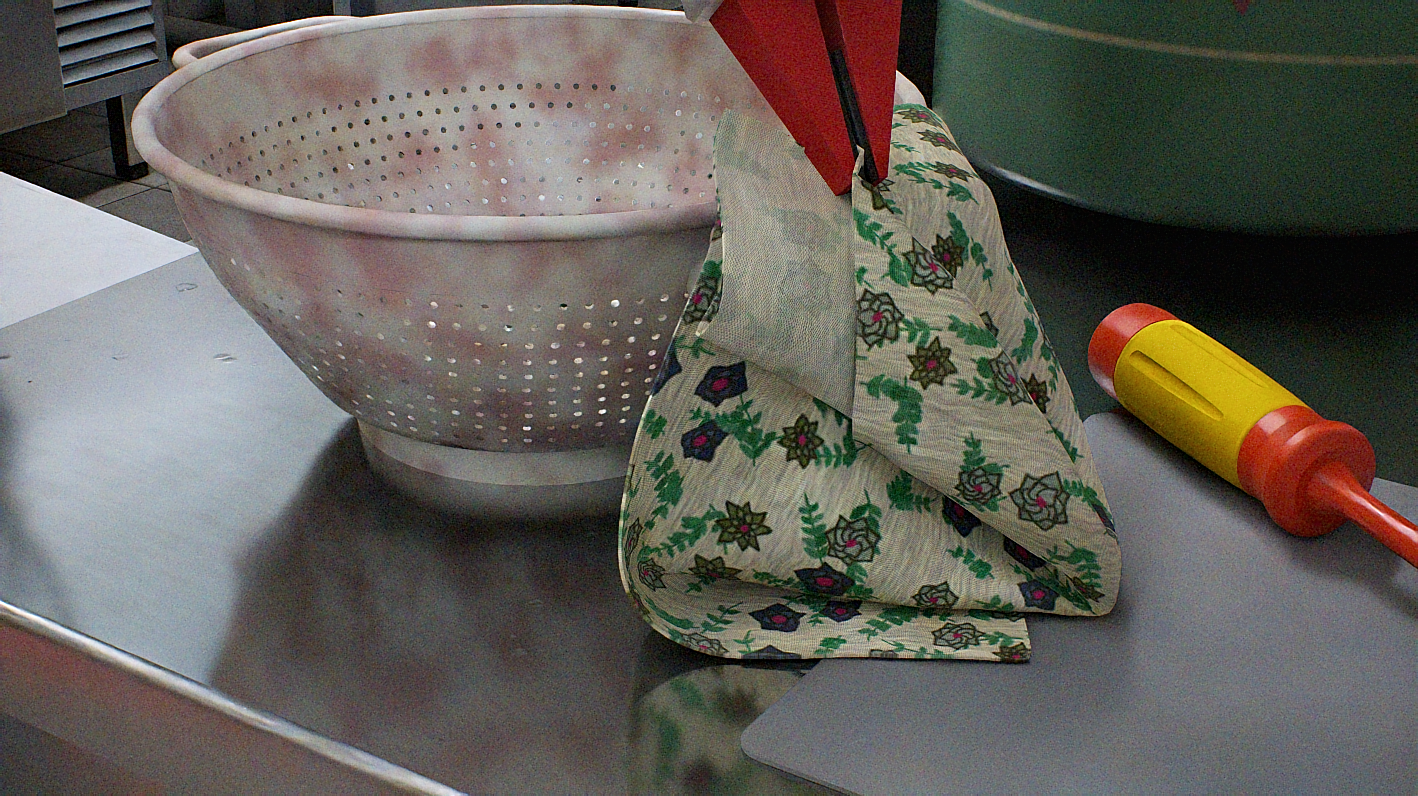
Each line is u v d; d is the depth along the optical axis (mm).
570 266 450
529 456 522
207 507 510
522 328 460
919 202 457
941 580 452
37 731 562
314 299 469
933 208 458
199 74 559
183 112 547
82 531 497
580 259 449
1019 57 690
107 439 547
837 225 437
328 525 502
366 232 443
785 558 453
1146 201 674
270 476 527
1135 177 672
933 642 447
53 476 526
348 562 484
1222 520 507
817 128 436
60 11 2474
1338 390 589
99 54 2531
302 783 419
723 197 428
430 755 409
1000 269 468
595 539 497
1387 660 445
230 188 457
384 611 463
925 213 455
